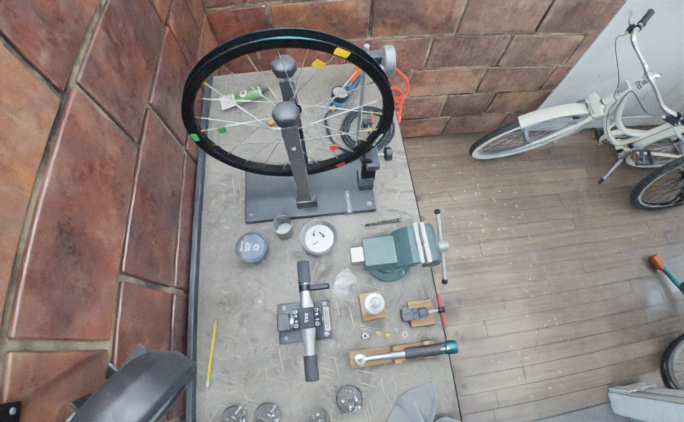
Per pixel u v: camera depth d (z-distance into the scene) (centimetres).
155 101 72.4
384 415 72.2
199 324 79.8
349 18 123.8
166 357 38.7
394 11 122.7
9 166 34.1
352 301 82.4
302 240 86.3
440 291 173.2
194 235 86.1
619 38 141.2
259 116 105.2
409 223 90.8
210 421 71.2
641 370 155.6
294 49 135.3
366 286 83.9
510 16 128.4
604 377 154.9
